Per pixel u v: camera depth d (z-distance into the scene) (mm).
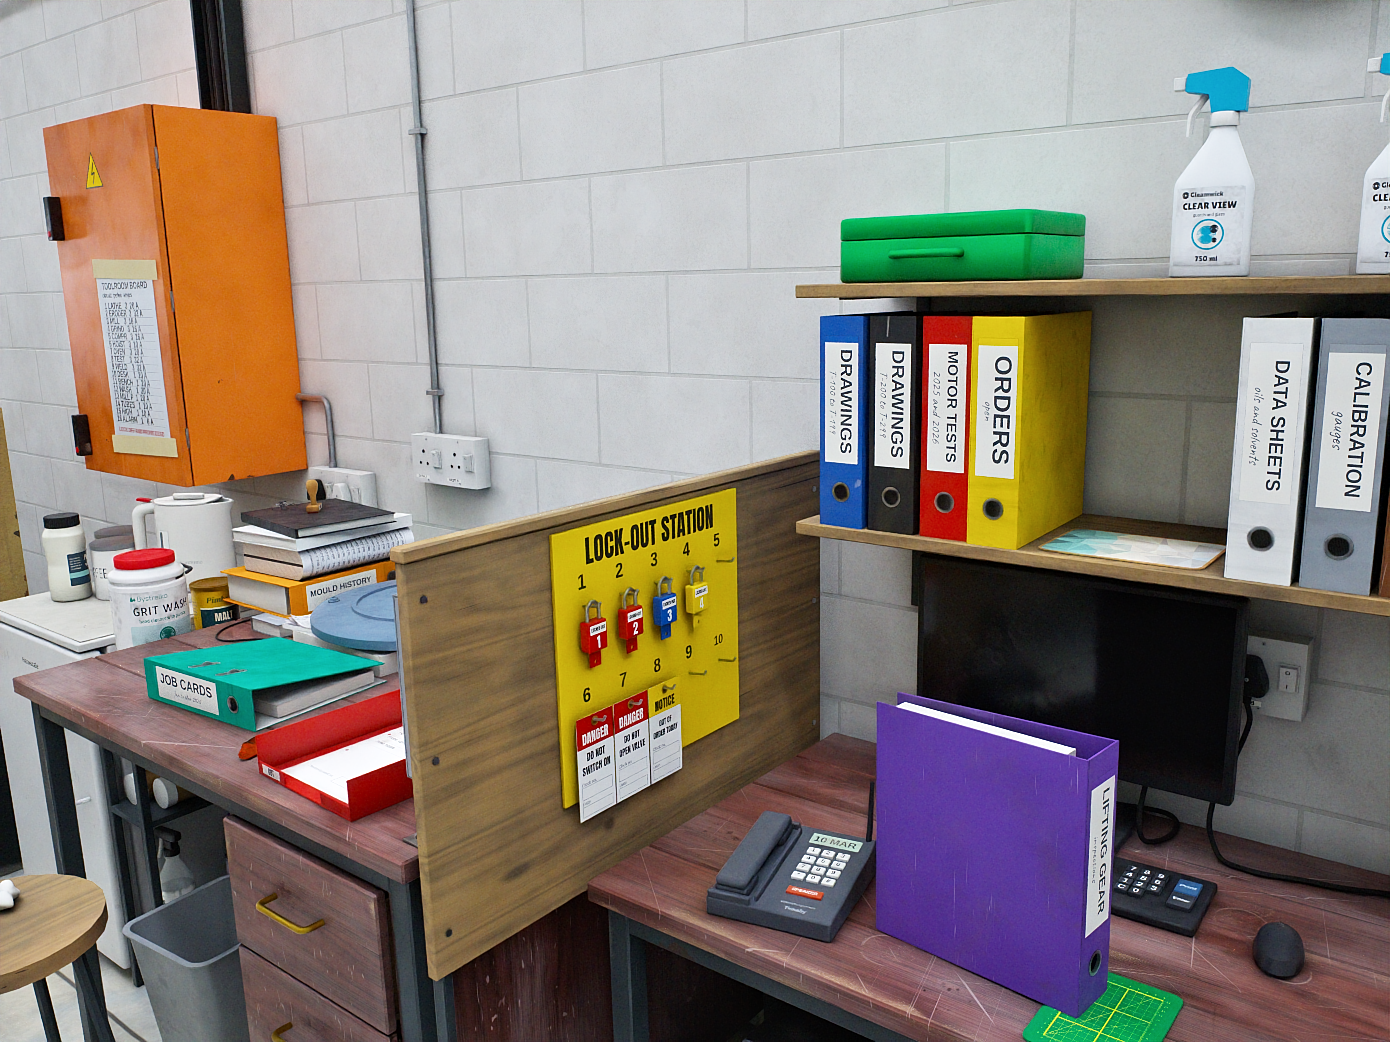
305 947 1649
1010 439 1538
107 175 2829
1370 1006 1304
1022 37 1723
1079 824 1249
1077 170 1708
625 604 1631
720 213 2125
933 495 1634
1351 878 1583
